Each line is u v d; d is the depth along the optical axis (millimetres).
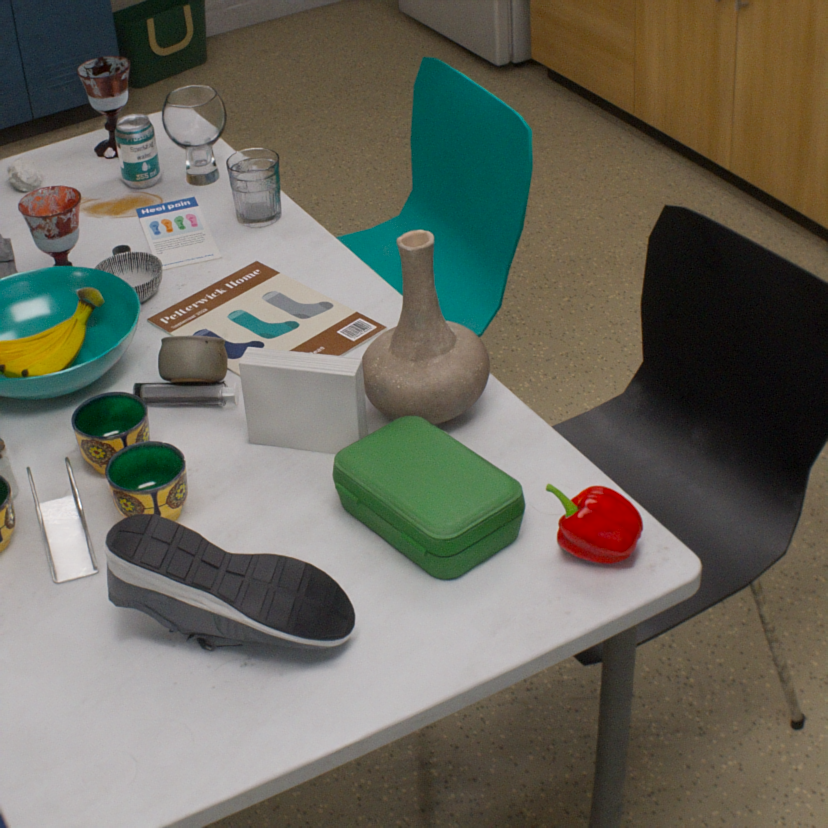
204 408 1940
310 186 4008
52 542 1735
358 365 1772
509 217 2520
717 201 3739
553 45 4263
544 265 3556
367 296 2131
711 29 3578
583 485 1735
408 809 2248
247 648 1565
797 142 3421
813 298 1961
